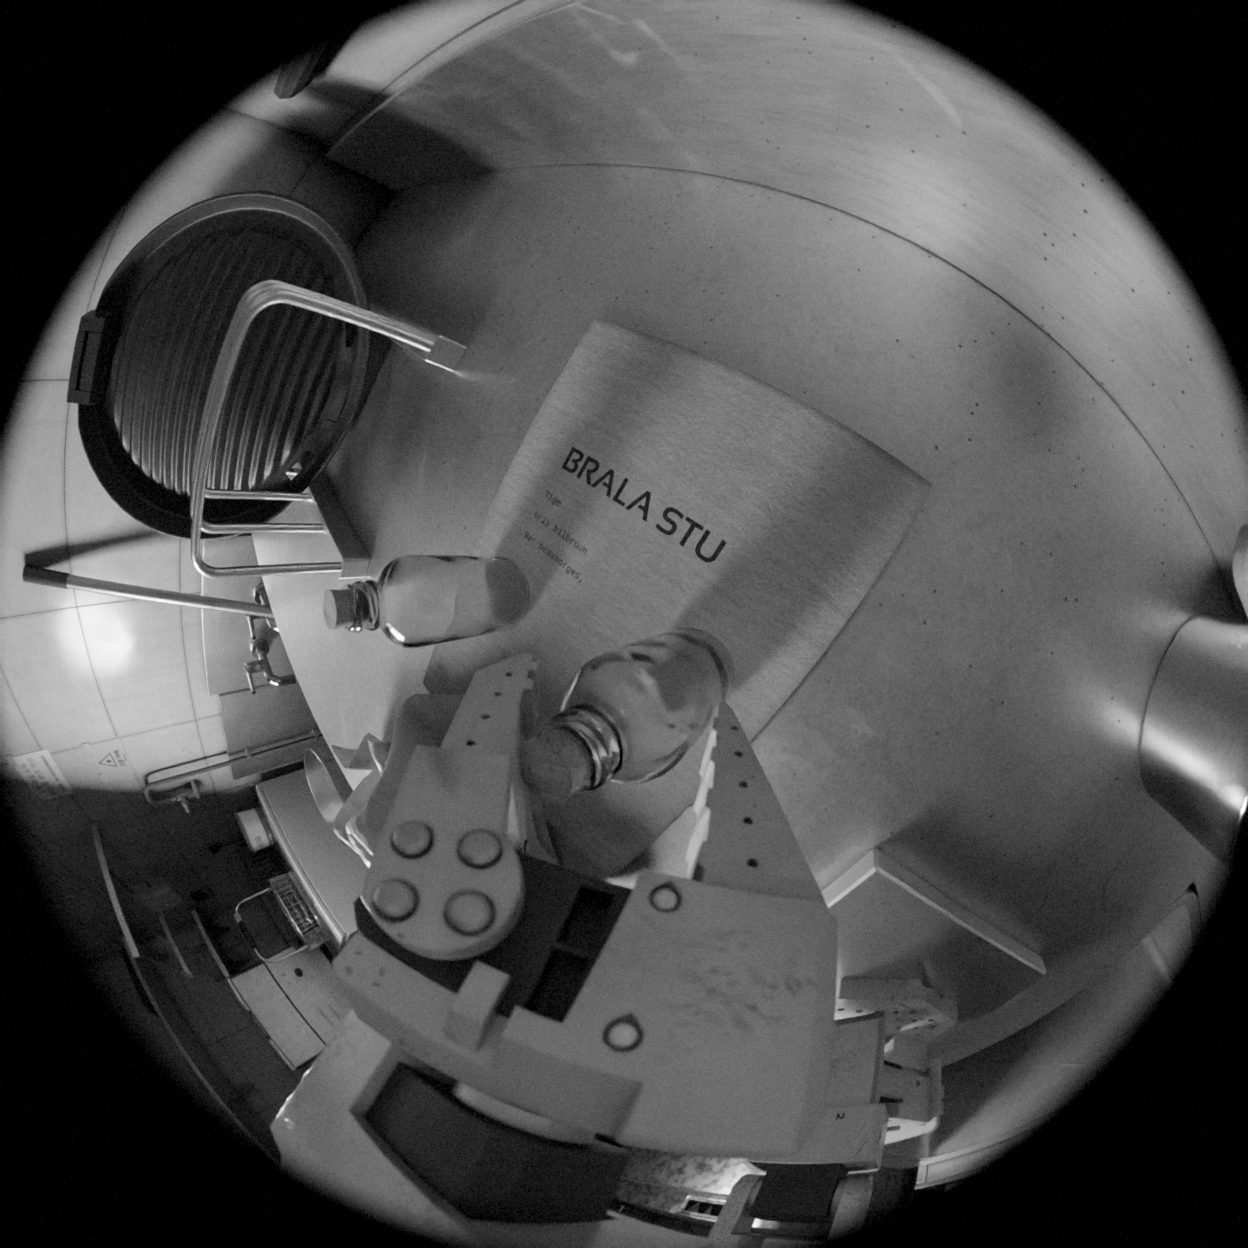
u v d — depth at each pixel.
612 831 0.200
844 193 0.097
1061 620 0.101
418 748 0.061
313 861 0.807
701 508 0.163
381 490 0.273
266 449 0.247
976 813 0.121
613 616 0.186
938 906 0.116
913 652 0.134
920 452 0.124
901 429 0.126
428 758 0.059
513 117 0.115
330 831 0.922
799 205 0.120
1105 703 0.088
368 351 0.248
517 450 0.207
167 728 0.500
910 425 0.124
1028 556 0.107
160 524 0.196
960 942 0.107
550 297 0.189
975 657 0.122
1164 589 0.066
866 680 0.144
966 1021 0.095
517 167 0.189
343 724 0.348
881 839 0.143
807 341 0.137
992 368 0.100
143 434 0.140
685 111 0.084
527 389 0.201
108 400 0.095
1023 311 0.082
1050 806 0.102
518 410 0.205
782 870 0.056
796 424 0.141
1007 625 0.114
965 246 0.077
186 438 0.178
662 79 0.064
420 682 0.267
